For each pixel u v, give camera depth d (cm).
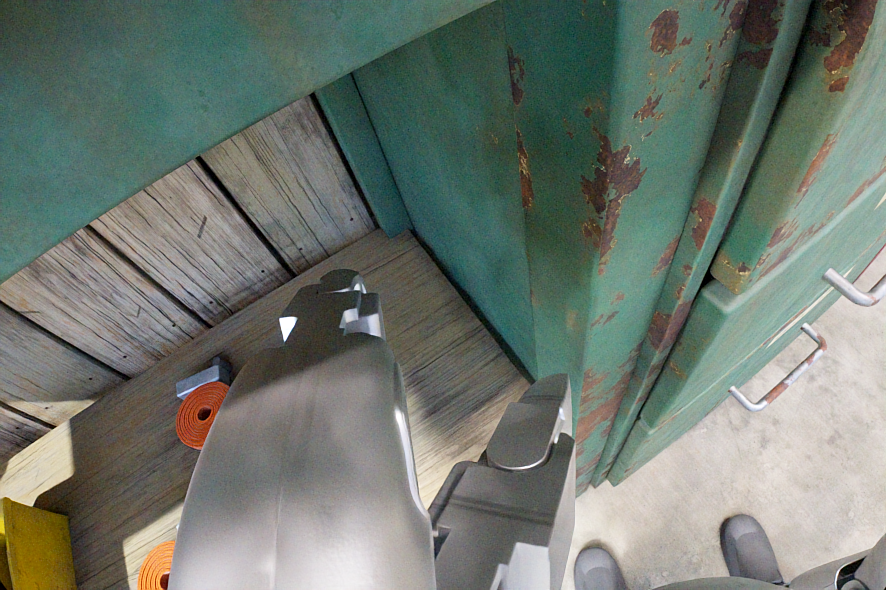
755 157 16.5
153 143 7.2
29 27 5.1
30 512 58.1
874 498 62.6
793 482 67.7
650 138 12.9
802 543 62.6
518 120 16.1
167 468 66.7
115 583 58.0
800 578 44.1
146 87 6.5
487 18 23.3
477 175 38.3
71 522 64.4
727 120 14.1
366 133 65.7
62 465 70.6
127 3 5.7
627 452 49.5
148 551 59.9
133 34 6.0
